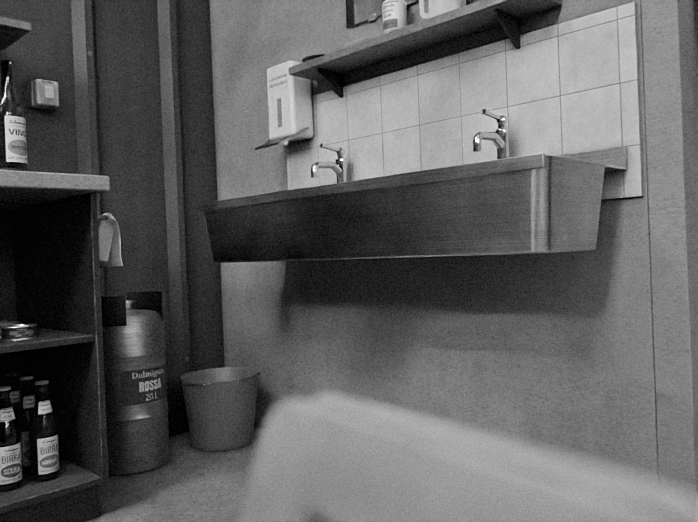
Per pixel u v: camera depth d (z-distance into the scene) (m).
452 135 1.878
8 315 2.088
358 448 0.248
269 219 1.851
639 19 1.513
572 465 0.195
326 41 2.242
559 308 1.676
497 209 1.336
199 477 2.021
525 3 1.616
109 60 2.410
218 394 2.257
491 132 1.656
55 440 1.706
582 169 1.369
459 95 1.856
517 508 0.186
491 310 1.817
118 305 2.064
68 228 1.800
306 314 2.361
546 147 1.675
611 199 1.573
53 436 1.700
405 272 2.030
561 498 0.175
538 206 1.277
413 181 1.468
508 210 1.318
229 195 2.668
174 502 1.821
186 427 2.555
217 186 2.726
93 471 1.739
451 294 1.911
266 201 1.840
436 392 1.961
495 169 1.320
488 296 1.823
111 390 2.064
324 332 2.297
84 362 1.756
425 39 1.862
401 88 2.004
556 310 1.682
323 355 2.305
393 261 2.063
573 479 0.190
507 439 1.795
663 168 1.487
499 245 1.344
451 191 1.408
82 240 1.740
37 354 1.991
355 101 2.142
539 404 1.724
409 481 0.222
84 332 1.750
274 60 2.440
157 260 2.529
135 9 2.488
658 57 1.487
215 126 2.722
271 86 2.284
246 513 0.301
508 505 0.188
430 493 0.213
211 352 2.692
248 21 2.542
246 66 2.561
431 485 0.214
